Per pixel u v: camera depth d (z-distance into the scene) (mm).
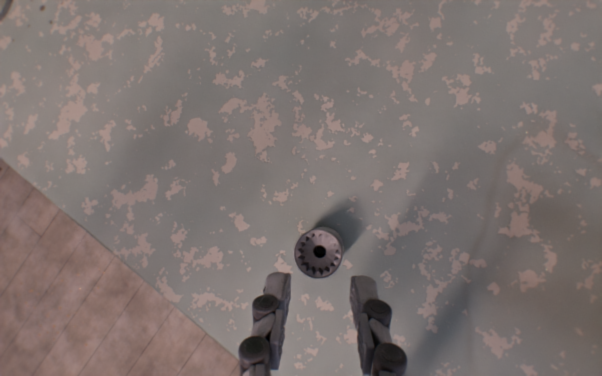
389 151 244
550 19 235
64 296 1157
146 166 273
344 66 255
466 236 232
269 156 258
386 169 244
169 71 277
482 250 230
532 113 232
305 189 252
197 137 269
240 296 253
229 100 267
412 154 242
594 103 226
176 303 260
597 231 220
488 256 229
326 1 261
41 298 1170
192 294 259
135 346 1103
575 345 216
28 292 1180
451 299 230
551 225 224
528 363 220
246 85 266
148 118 277
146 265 266
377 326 145
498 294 226
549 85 231
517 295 224
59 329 1150
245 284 253
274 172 256
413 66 247
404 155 243
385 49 251
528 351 220
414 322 232
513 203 229
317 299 244
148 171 273
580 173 224
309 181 252
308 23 262
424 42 247
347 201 246
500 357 223
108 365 1112
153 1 285
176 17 280
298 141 256
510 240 227
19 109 297
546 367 218
